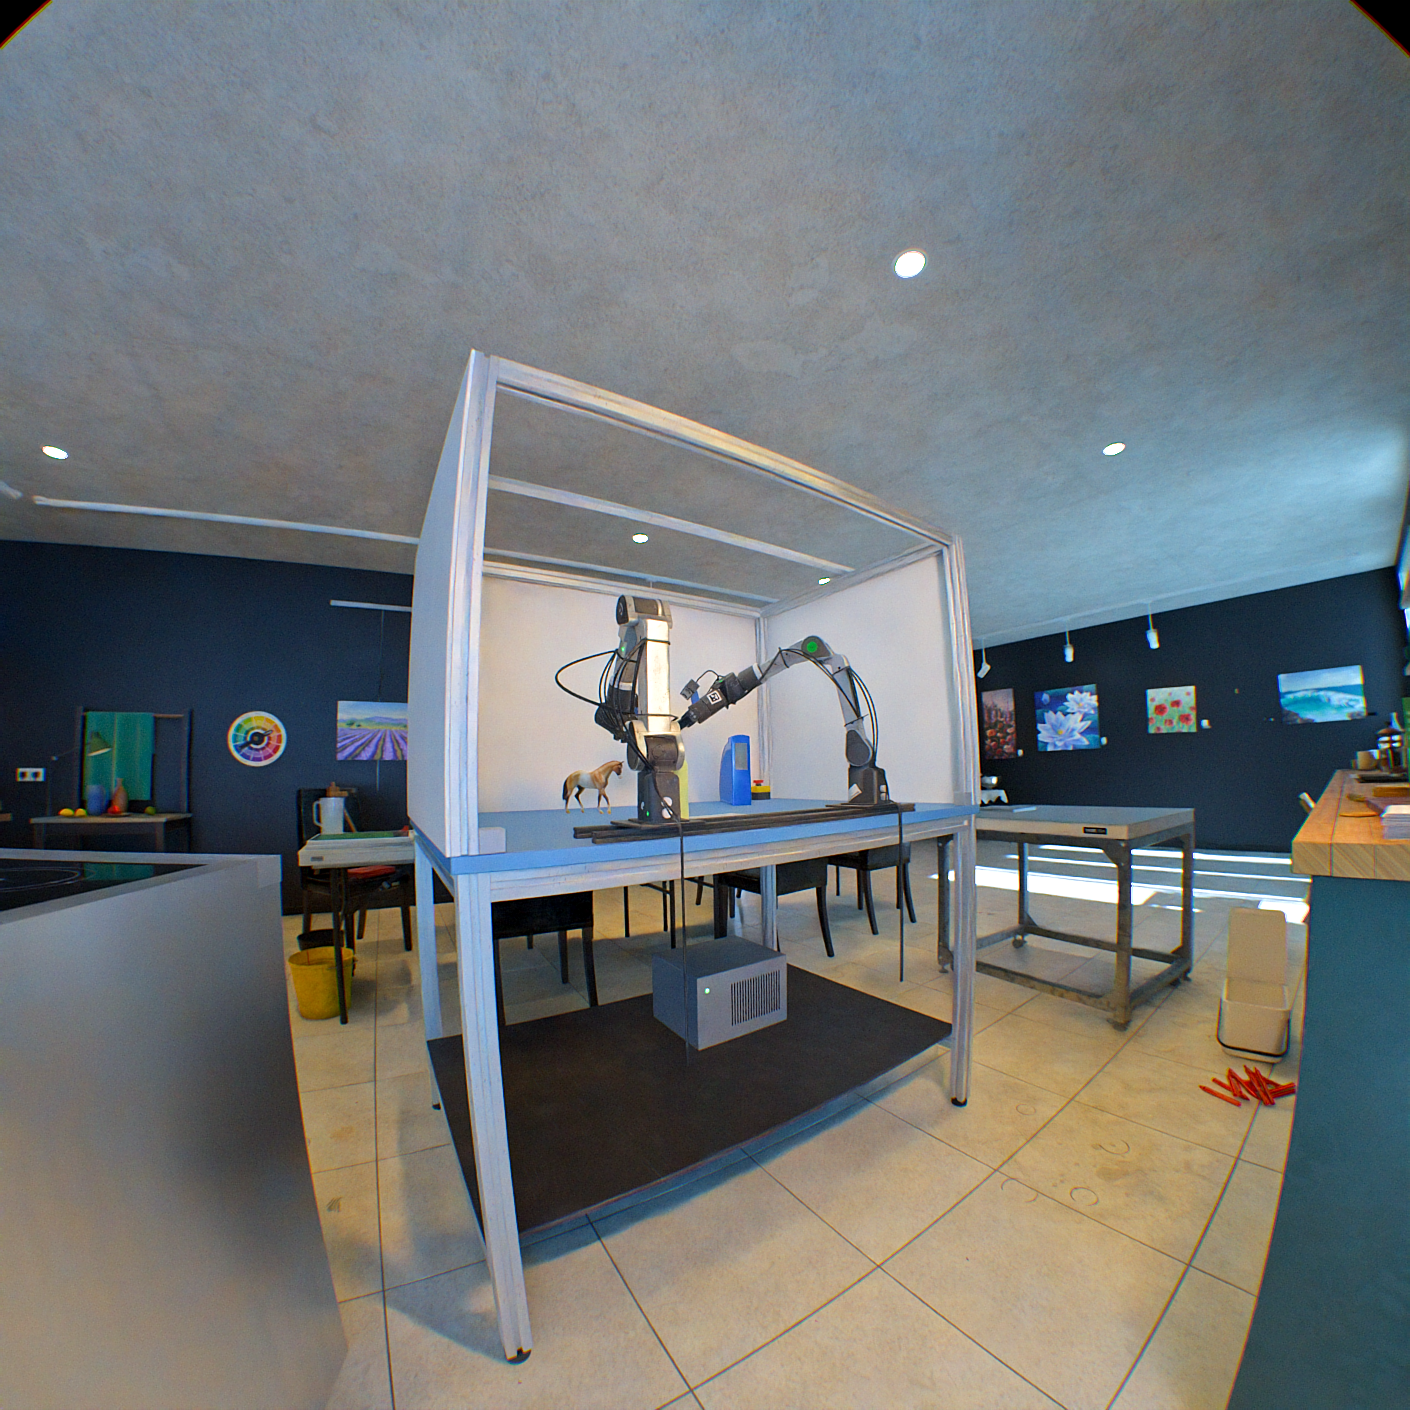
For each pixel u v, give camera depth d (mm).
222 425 2035
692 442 1022
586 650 1861
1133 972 2164
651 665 966
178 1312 368
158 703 3119
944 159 1132
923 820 1302
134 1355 303
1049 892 3808
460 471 750
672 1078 1272
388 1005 2137
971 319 1711
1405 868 395
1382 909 413
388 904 3856
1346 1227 384
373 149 1042
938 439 2503
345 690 3814
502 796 1670
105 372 1562
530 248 1426
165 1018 453
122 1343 296
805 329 1818
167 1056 446
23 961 303
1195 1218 832
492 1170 714
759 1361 692
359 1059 1666
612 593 1913
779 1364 685
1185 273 1357
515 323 1735
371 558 3730
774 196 1282
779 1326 759
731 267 1541
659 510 3300
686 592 4900
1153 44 755
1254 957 1523
